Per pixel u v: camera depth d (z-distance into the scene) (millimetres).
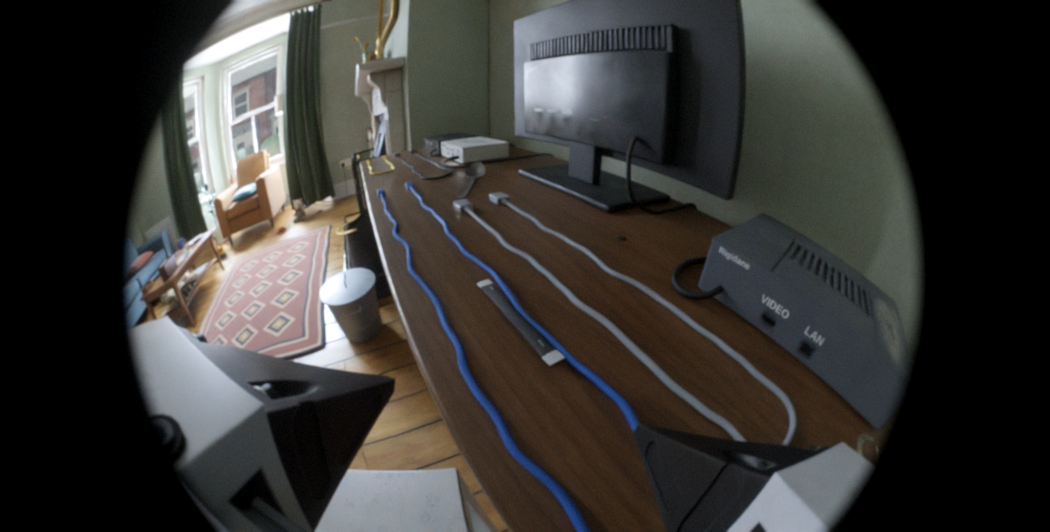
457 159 734
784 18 179
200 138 1651
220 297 1340
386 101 1027
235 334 1067
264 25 1296
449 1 798
